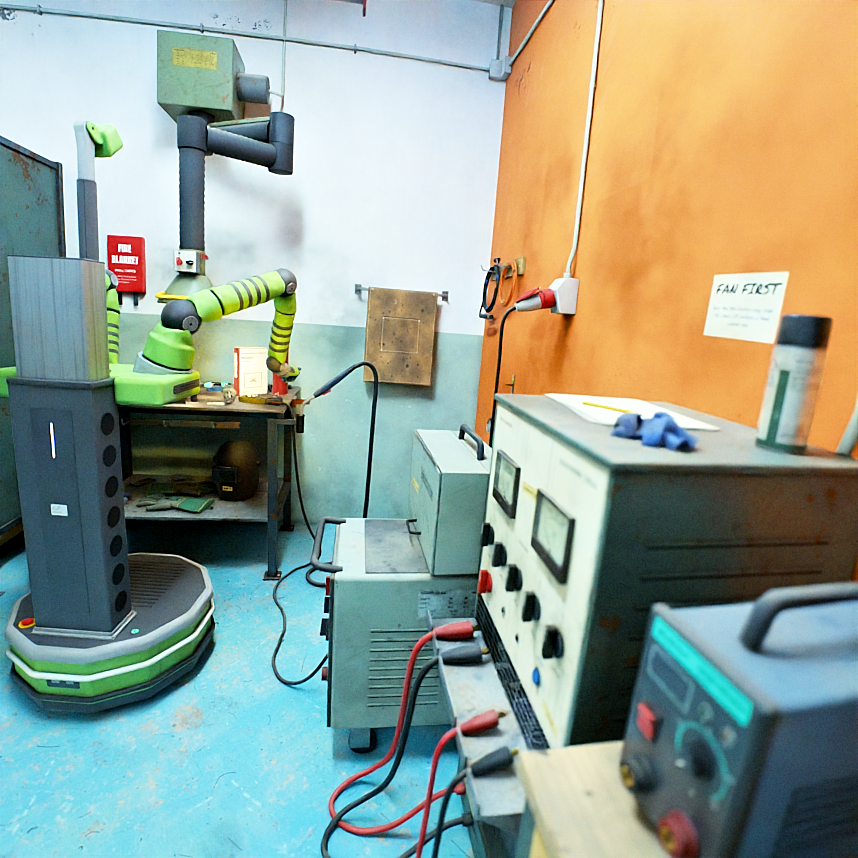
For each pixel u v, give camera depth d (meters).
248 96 2.264
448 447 1.388
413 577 1.250
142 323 2.558
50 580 1.373
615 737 0.668
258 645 1.822
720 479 0.604
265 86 2.242
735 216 0.965
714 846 0.378
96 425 1.299
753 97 0.920
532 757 0.537
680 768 0.401
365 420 2.856
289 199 2.545
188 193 1.877
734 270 0.966
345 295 2.692
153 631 1.468
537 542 0.768
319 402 2.793
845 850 0.413
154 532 2.645
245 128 2.133
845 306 0.734
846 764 0.383
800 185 0.816
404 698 1.119
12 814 1.120
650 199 1.259
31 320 1.242
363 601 1.240
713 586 0.638
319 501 2.915
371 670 1.285
